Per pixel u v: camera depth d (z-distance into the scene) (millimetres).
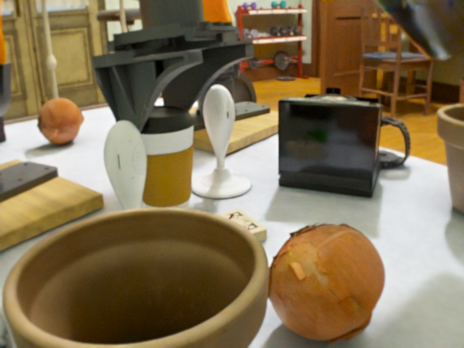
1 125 715
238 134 658
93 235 227
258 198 483
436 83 3852
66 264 216
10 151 677
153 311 242
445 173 532
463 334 270
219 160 498
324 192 492
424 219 425
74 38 3732
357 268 243
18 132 787
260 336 284
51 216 420
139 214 236
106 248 232
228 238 220
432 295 312
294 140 483
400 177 525
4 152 672
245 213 422
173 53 327
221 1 626
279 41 4644
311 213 443
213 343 147
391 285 326
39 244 202
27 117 3690
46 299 197
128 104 385
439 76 3815
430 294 313
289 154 491
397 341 270
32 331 144
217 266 226
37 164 529
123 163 330
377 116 438
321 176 489
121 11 968
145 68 364
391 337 274
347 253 246
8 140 739
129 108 386
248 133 661
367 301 244
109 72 383
